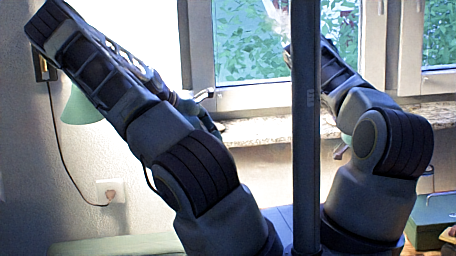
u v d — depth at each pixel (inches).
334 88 70.51
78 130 100.58
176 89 99.98
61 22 66.93
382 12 101.45
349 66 71.00
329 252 62.27
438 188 109.74
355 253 62.35
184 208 58.34
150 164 60.49
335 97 67.97
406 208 62.58
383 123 60.96
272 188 106.83
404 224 63.65
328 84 71.71
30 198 103.39
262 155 104.81
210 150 58.34
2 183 101.79
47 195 103.50
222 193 59.31
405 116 62.13
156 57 98.10
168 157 58.22
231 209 59.67
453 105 109.41
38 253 106.57
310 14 54.06
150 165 60.63
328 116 107.71
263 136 102.78
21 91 97.81
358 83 67.50
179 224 61.05
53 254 100.87
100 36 75.08
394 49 106.98
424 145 61.60
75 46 66.19
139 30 96.57
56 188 103.27
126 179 103.91
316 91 56.44
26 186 102.69
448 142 107.20
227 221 59.12
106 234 106.64
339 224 63.06
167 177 57.65
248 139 102.34
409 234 98.31
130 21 96.03
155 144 59.23
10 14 94.09
